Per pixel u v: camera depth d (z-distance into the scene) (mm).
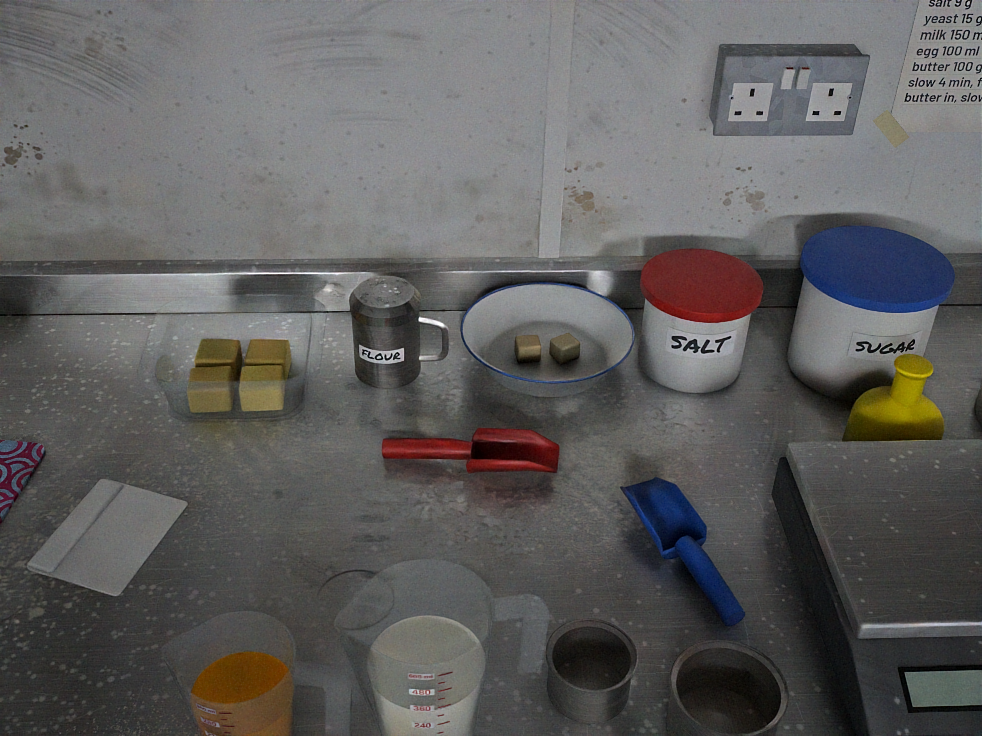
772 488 1084
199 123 1179
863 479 985
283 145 1199
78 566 981
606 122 1201
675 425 1156
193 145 1194
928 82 1191
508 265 1285
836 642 895
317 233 1264
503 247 1287
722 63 1141
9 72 1137
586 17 1132
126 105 1164
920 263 1160
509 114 1190
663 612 959
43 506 1045
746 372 1230
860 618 862
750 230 1289
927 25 1153
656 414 1170
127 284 1270
